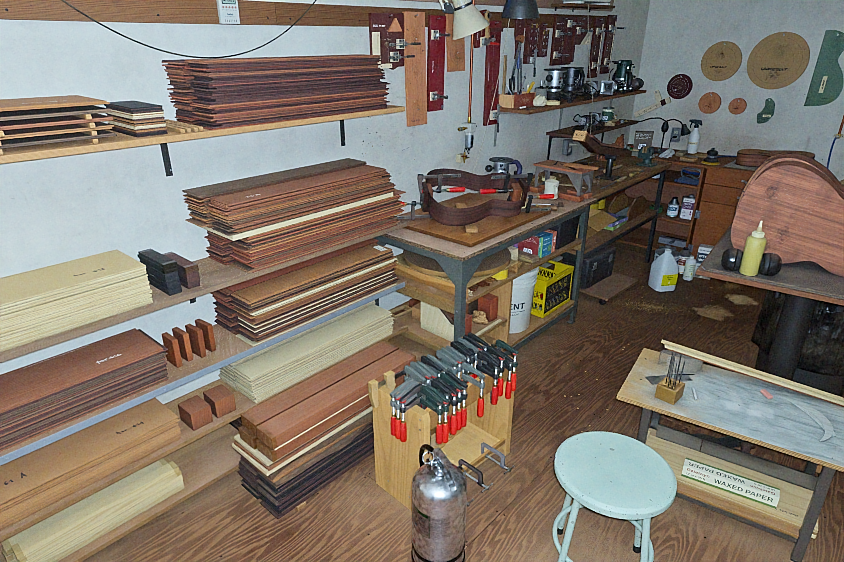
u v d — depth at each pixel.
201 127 1.800
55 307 1.637
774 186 2.220
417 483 1.782
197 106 1.841
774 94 4.154
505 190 2.861
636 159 4.338
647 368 2.269
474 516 2.162
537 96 3.345
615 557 1.999
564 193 3.310
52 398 1.696
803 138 4.119
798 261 2.266
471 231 2.691
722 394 2.109
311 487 2.218
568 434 2.603
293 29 2.240
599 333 3.476
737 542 2.063
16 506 1.713
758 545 2.053
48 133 1.507
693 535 2.089
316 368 2.461
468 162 3.323
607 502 1.624
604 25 4.038
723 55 4.271
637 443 1.856
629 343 3.366
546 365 3.140
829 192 2.134
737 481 2.076
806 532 1.933
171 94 1.933
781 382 2.118
